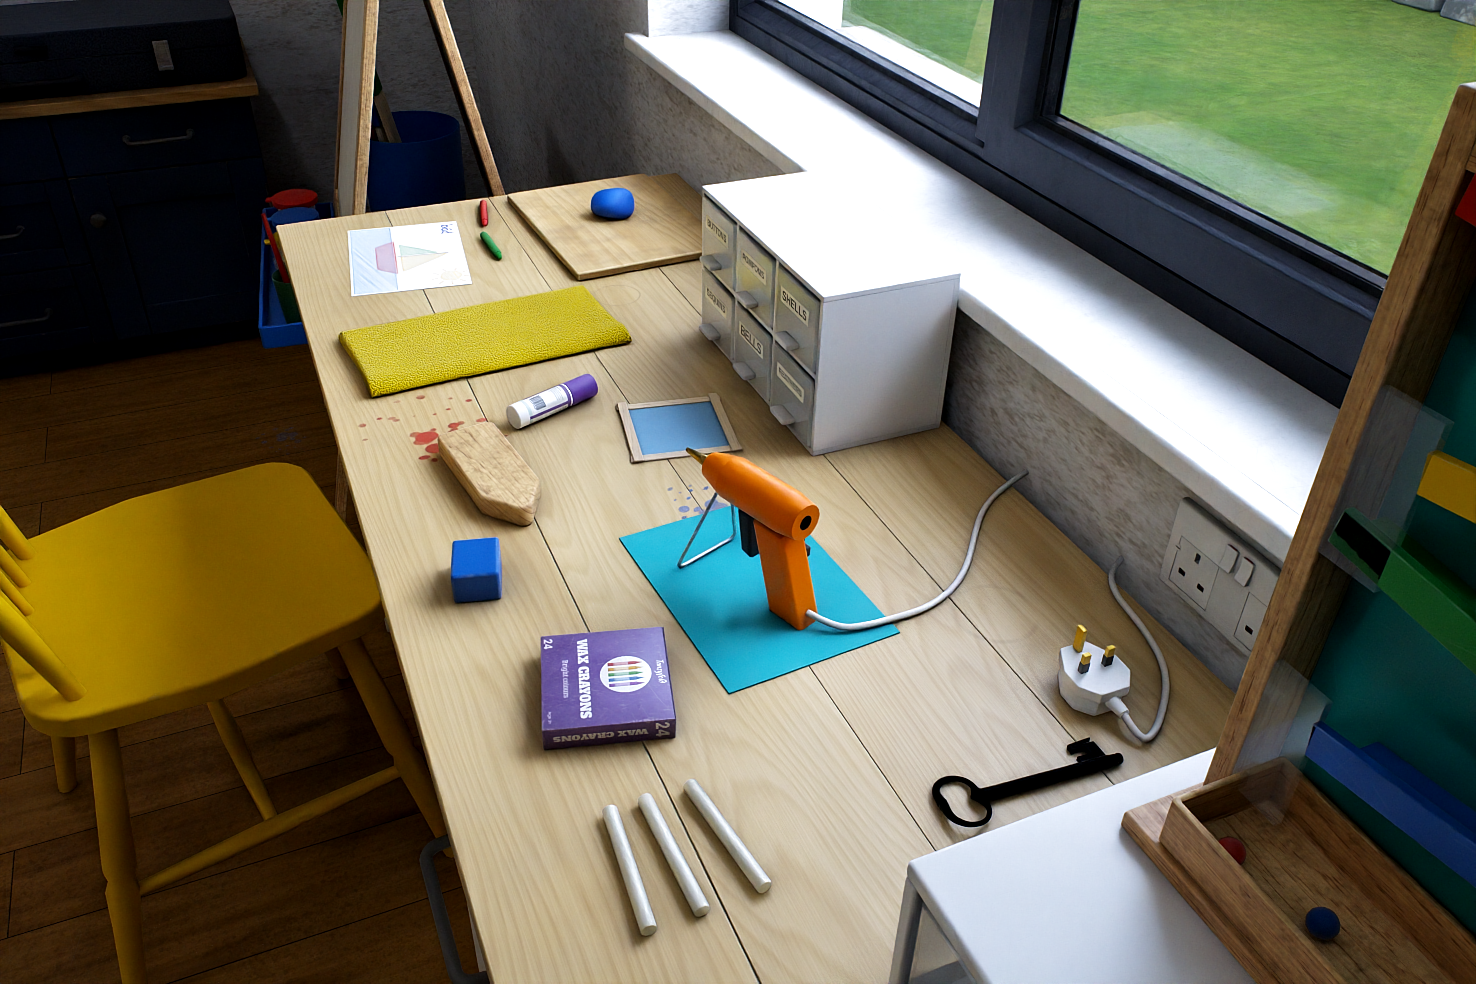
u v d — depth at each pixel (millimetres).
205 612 1407
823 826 816
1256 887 564
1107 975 574
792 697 917
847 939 744
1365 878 594
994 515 1120
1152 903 608
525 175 2904
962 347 1236
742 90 1676
